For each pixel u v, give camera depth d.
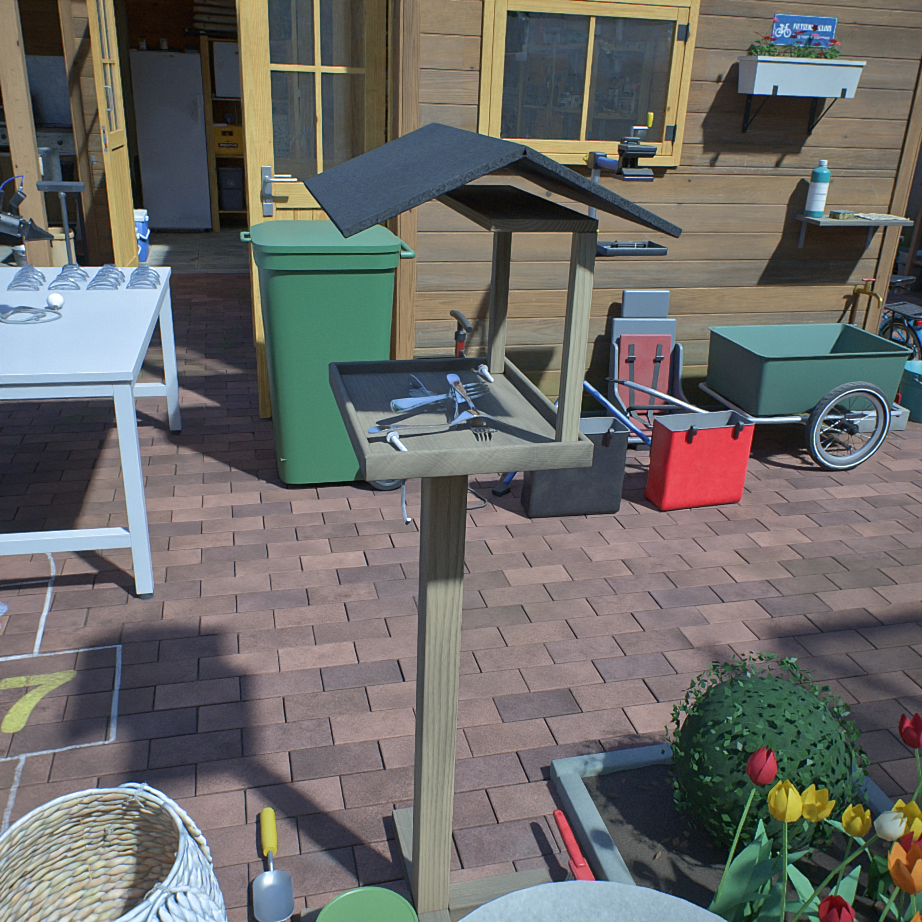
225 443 3.866
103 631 2.554
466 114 3.637
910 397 4.437
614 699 2.364
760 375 3.691
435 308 3.920
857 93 4.000
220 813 1.950
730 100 3.875
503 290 1.447
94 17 5.664
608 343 4.186
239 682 2.384
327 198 1.163
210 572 2.877
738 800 1.725
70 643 2.495
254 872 1.809
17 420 4.018
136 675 2.377
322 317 3.188
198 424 4.062
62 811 1.496
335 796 2.007
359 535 3.149
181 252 7.782
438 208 3.756
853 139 4.081
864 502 3.564
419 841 1.615
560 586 2.882
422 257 3.820
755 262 4.203
